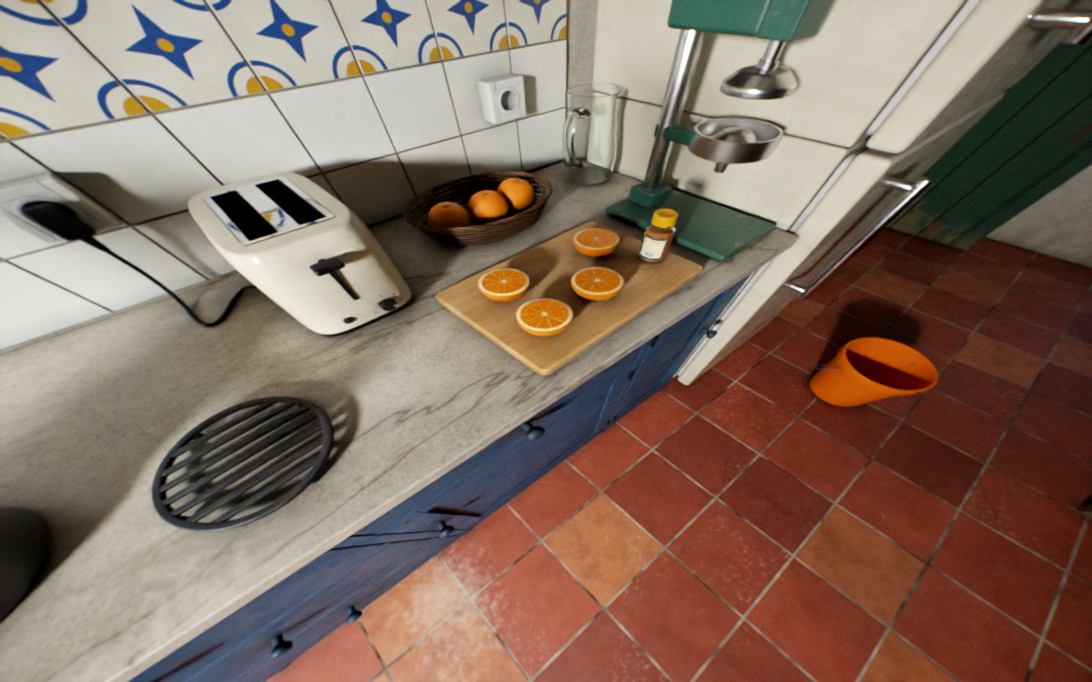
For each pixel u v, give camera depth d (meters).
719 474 1.186
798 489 1.147
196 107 0.472
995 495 1.120
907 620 0.926
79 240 0.498
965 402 1.336
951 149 1.697
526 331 0.506
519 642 0.918
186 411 0.457
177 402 0.467
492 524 1.104
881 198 0.742
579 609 0.959
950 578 0.982
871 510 1.101
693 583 0.991
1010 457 1.197
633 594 0.978
